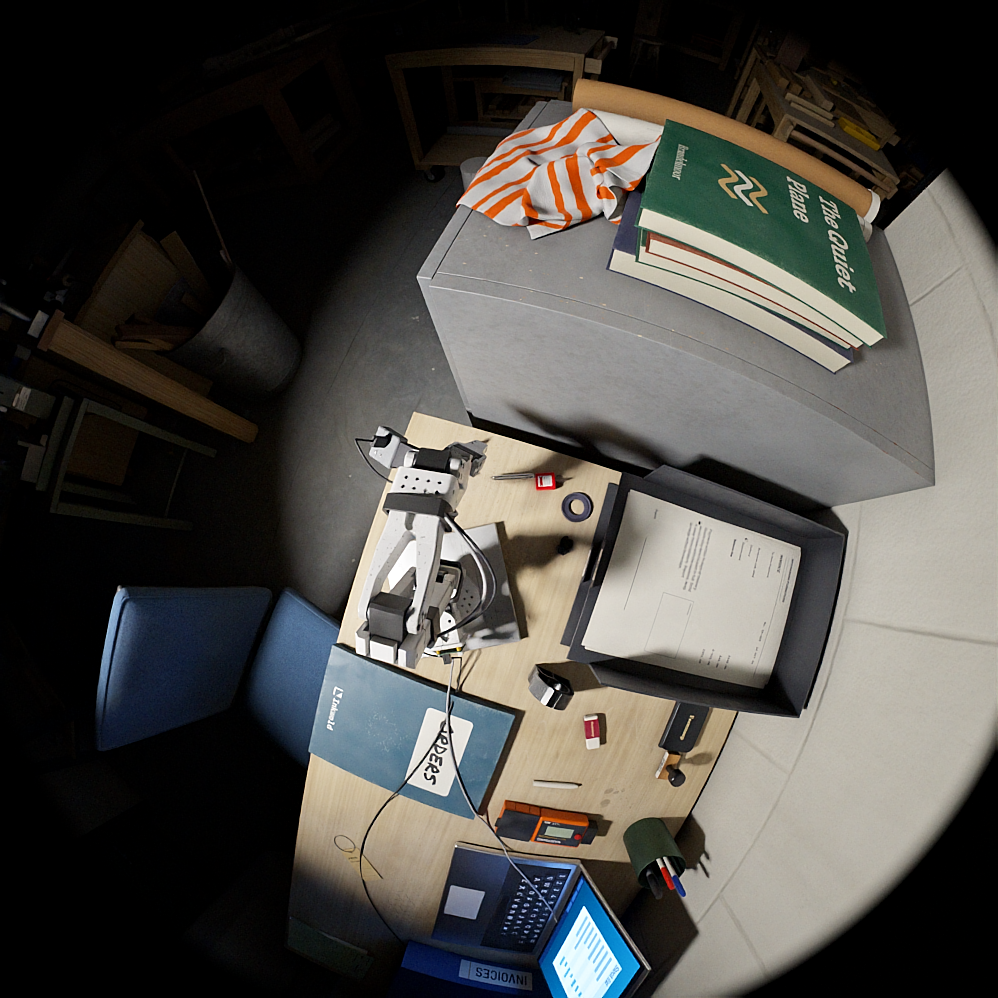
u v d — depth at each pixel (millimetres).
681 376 292
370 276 1485
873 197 228
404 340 1408
